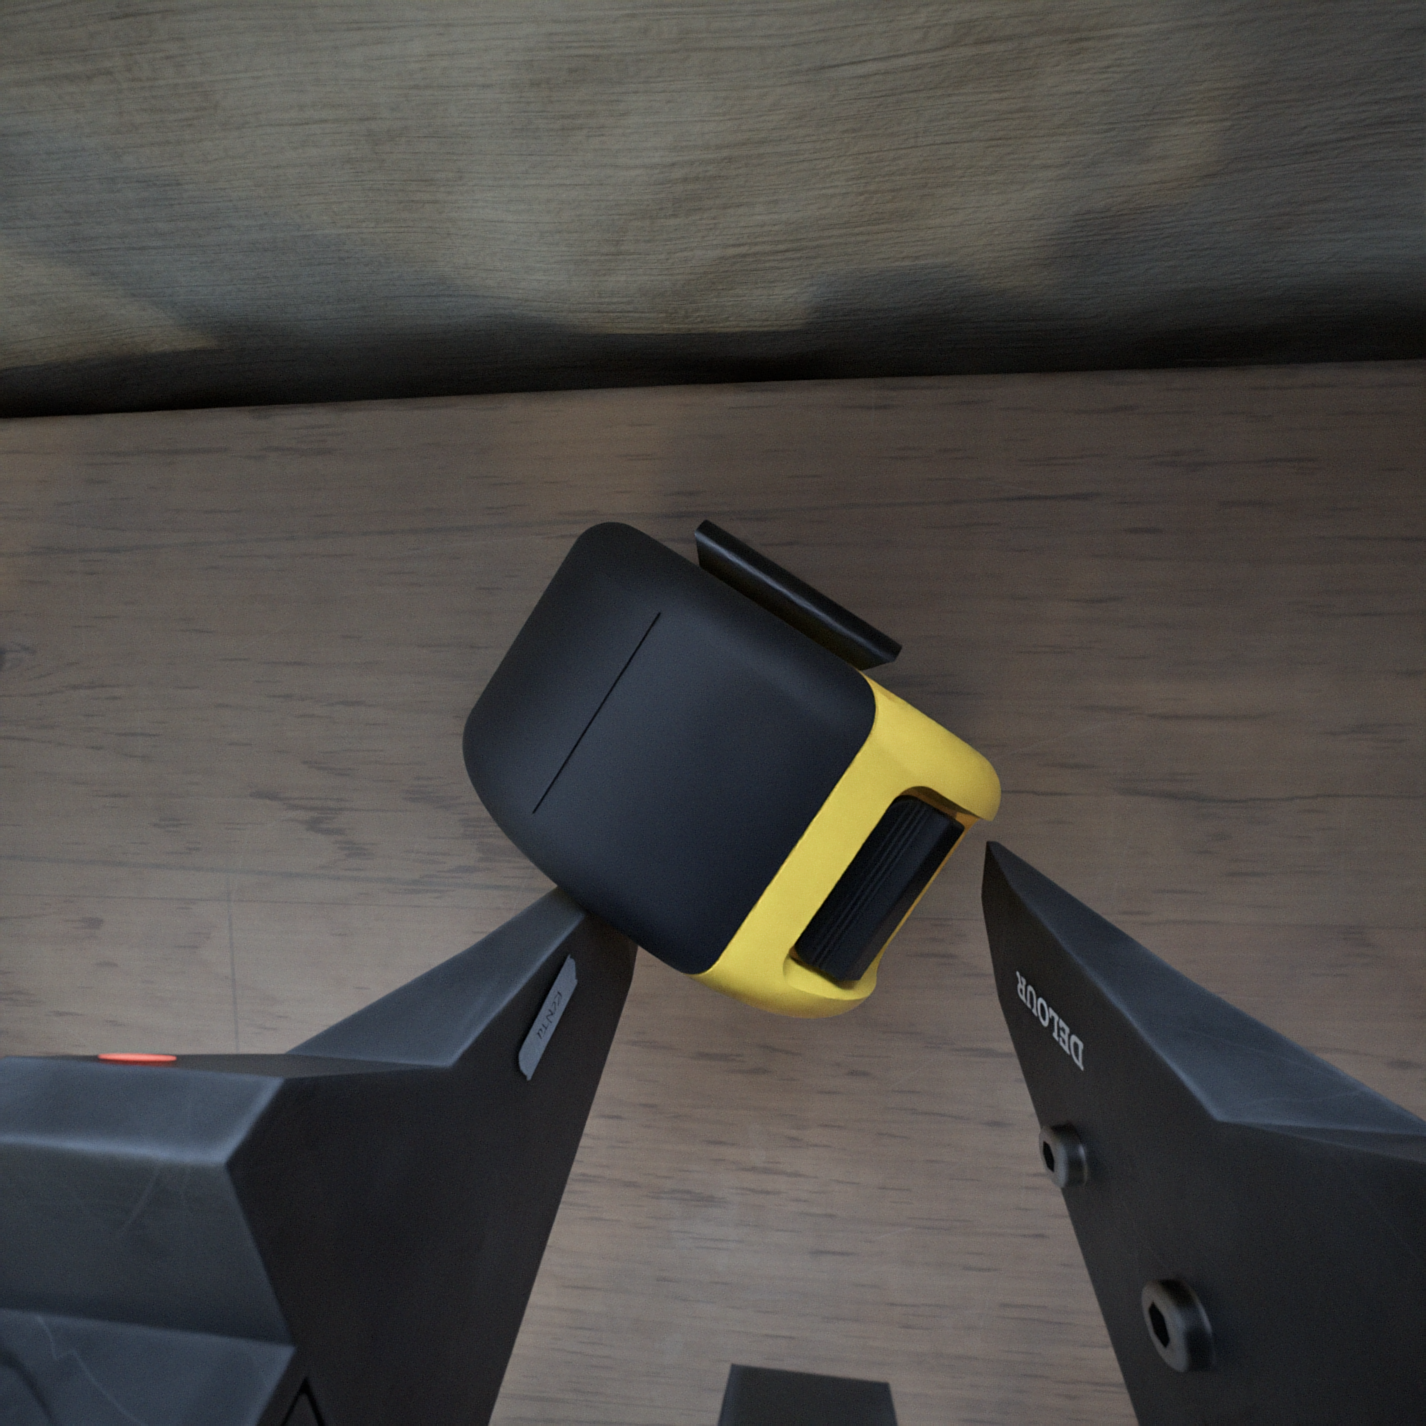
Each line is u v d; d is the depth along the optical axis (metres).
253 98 0.106
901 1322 0.166
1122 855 0.157
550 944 0.092
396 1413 0.066
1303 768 0.152
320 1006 0.175
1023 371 0.212
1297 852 0.153
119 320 0.184
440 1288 0.071
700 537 0.110
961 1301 0.164
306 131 0.113
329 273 0.159
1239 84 0.104
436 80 0.102
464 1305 0.076
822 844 0.091
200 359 0.209
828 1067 0.165
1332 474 0.149
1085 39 0.094
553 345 0.197
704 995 0.166
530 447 0.164
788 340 0.188
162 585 0.174
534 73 0.100
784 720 0.089
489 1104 0.078
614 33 0.093
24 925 0.181
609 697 0.094
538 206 0.129
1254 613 0.152
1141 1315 0.075
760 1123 0.167
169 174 0.123
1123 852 0.157
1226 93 0.105
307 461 0.169
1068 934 0.090
